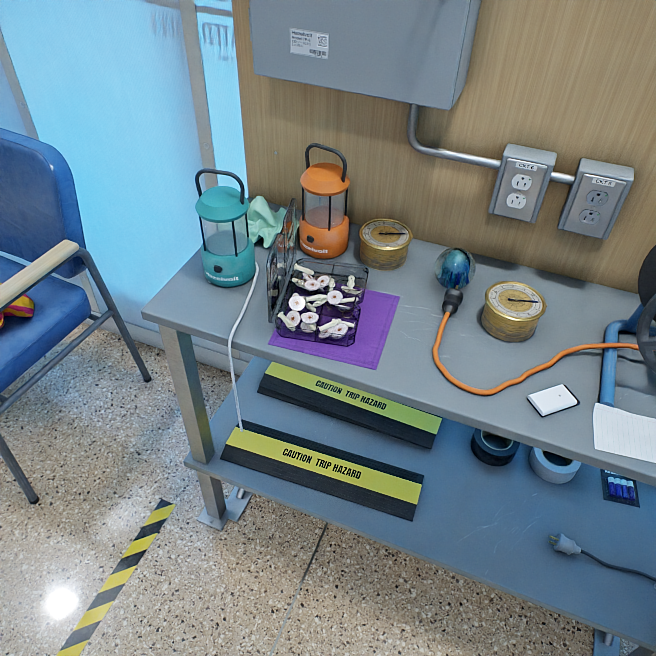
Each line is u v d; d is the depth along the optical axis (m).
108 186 1.669
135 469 1.763
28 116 1.601
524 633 1.455
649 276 0.961
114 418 1.897
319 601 1.499
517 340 1.040
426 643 1.433
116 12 1.286
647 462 0.867
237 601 1.494
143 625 1.448
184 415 1.314
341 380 0.984
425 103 0.939
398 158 1.152
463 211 1.175
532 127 1.014
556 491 1.408
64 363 2.062
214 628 1.447
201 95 1.340
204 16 1.212
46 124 1.598
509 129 1.031
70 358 2.080
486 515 1.359
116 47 1.346
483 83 0.997
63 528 1.624
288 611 1.479
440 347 1.028
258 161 1.288
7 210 1.584
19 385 1.986
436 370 0.988
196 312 1.078
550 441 0.890
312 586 1.526
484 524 1.343
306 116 1.169
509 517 1.357
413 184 1.178
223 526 1.634
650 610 1.214
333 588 1.523
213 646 1.417
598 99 0.945
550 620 1.479
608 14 0.864
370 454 1.471
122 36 1.320
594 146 0.995
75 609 1.471
